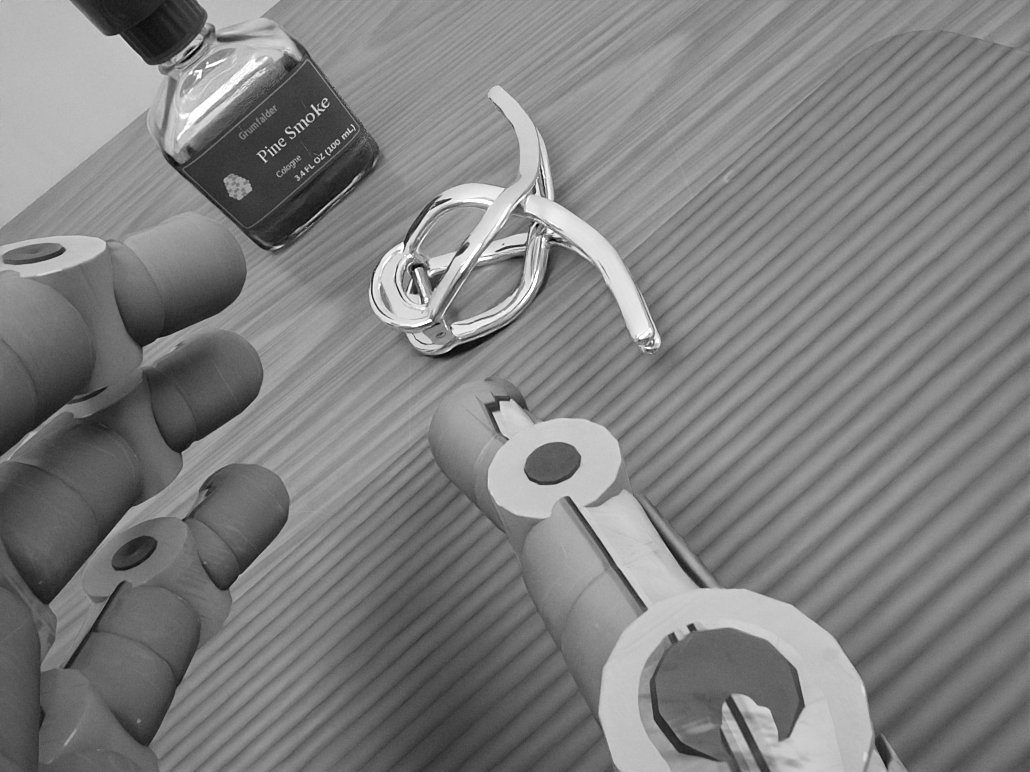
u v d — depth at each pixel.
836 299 0.143
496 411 0.107
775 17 0.197
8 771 0.056
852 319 0.139
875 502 0.121
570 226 0.163
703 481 0.136
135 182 0.330
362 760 0.137
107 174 0.349
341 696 0.146
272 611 0.165
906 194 0.148
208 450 0.209
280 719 0.150
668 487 0.138
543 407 0.161
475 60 0.254
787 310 0.146
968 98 0.153
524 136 0.188
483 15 0.268
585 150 0.203
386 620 0.151
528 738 0.126
